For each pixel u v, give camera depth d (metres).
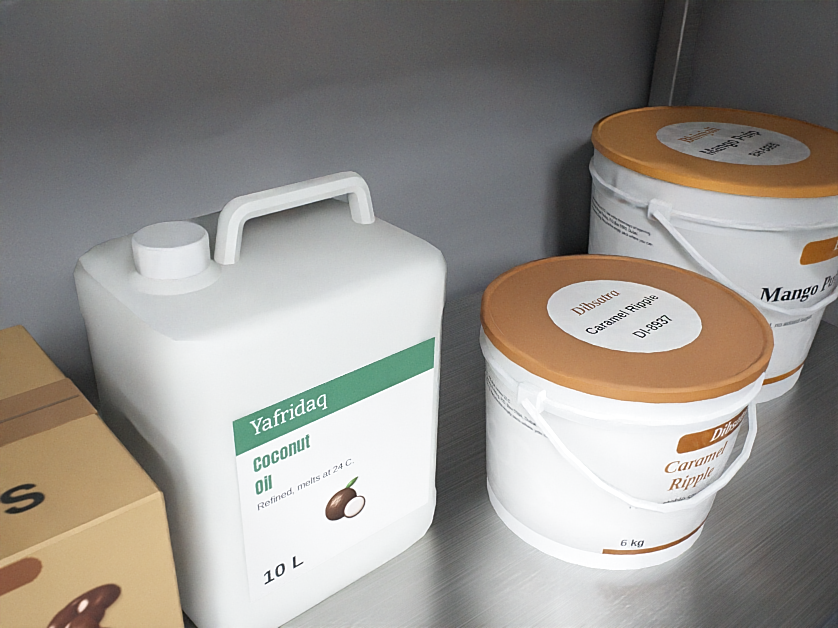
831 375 0.969
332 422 0.575
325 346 0.542
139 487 0.434
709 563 0.698
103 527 0.415
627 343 0.645
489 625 0.635
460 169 1.077
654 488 0.640
